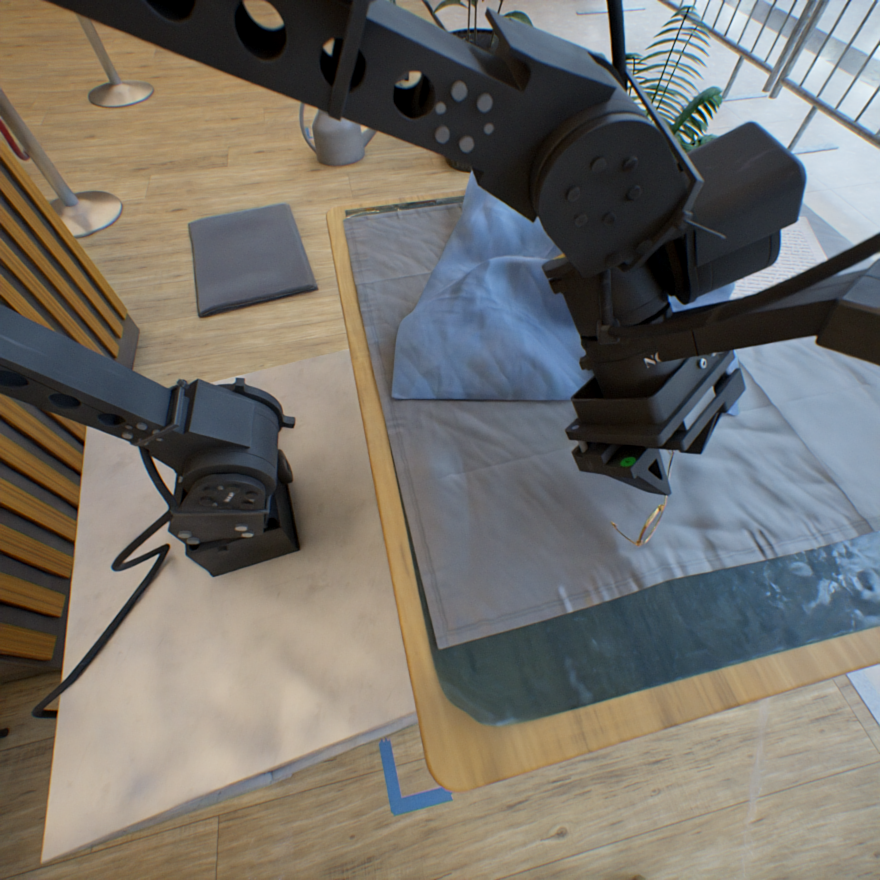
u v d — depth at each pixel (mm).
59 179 1702
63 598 929
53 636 887
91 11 142
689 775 855
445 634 303
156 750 388
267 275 1607
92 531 494
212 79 2550
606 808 827
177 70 2611
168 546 471
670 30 762
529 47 175
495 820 817
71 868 781
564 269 266
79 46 2778
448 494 359
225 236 1734
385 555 483
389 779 847
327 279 1622
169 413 320
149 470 346
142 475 532
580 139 179
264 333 1475
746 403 410
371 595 461
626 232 218
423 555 333
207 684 416
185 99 2409
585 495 359
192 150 2118
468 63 169
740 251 245
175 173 2007
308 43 155
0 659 782
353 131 1965
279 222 1772
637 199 204
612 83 182
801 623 309
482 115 181
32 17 3027
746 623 309
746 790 844
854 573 328
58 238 1145
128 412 294
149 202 1882
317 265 1664
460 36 1796
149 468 346
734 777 854
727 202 222
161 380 1366
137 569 472
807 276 170
